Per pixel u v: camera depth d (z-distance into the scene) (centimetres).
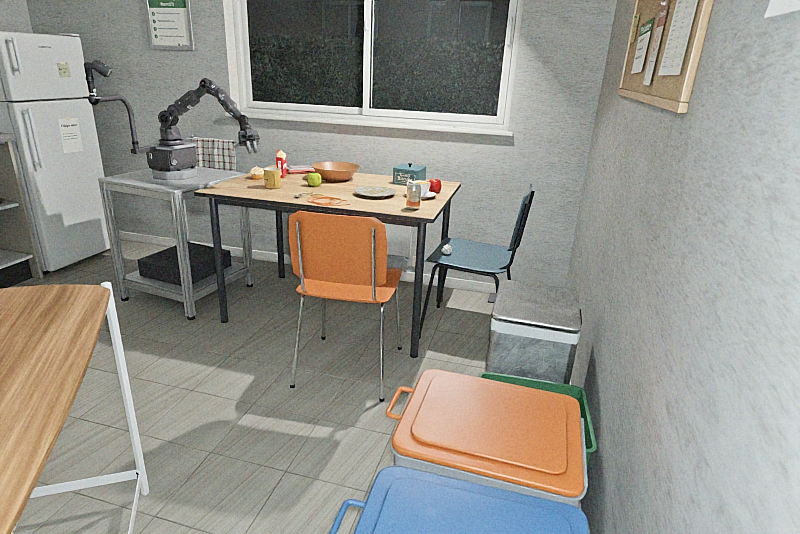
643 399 108.5
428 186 251.9
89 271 339.5
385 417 209.8
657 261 112.9
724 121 84.1
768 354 59.5
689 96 104.9
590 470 154.8
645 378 109.3
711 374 74.9
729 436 66.4
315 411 211.8
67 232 332.9
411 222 229.6
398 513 88.4
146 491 168.1
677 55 113.9
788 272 57.6
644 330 115.6
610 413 138.4
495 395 121.5
